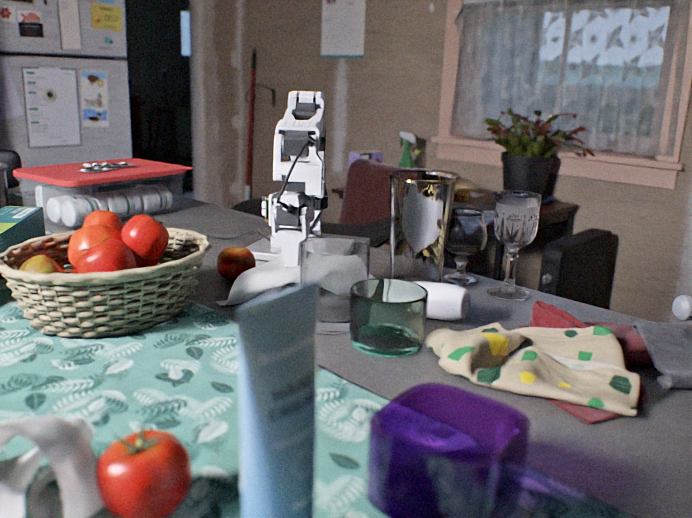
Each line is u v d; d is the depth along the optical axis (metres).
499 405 0.589
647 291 2.446
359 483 0.467
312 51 3.453
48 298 0.665
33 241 0.774
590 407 0.586
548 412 0.579
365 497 0.452
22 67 2.390
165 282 0.713
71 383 0.599
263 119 3.825
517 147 2.458
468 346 0.637
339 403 0.580
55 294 0.659
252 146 3.938
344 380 0.625
